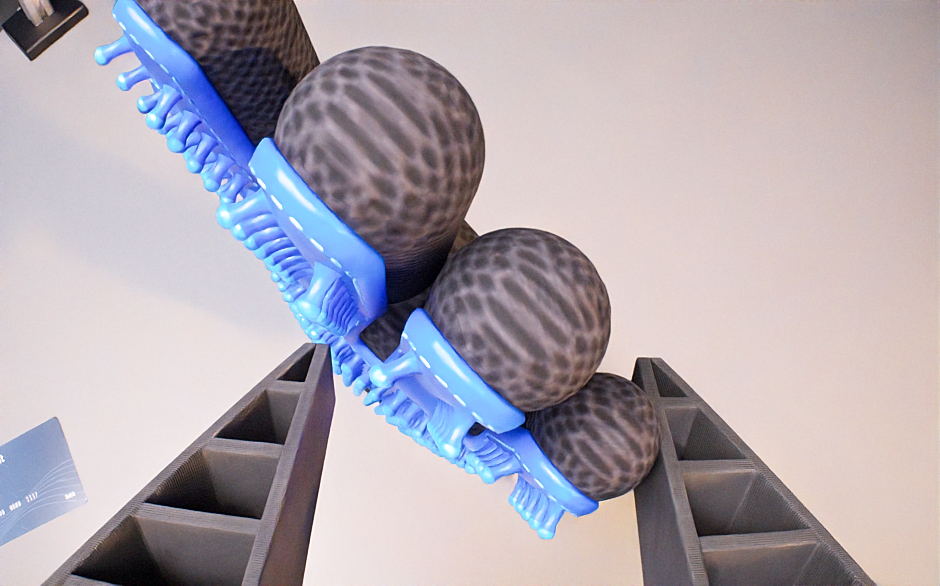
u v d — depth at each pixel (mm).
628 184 444
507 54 497
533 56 495
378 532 349
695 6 519
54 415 379
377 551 344
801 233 424
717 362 387
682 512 95
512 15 515
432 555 343
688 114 469
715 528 110
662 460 105
